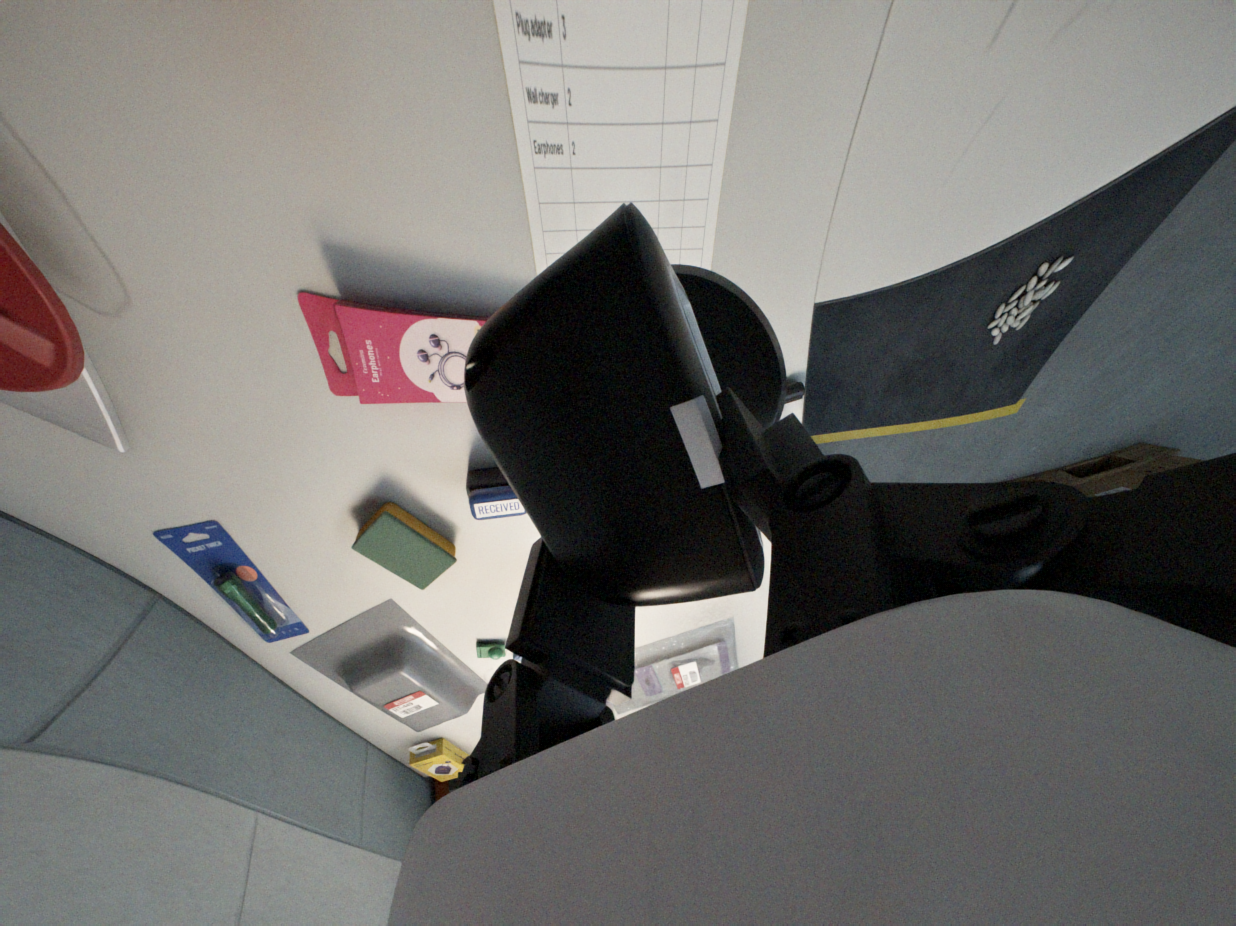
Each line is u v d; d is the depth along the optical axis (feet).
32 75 0.712
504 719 0.262
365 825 2.354
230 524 1.259
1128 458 4.980
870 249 0.982
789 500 0.173
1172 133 1.018
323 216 0.785
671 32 0.729
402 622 1.873
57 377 0.877
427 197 0.784
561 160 0.779
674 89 0.758
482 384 0.202
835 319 3.232
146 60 0.700
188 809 1.312
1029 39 0.856
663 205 0.847
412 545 1.436
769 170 0.847
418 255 0.840
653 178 0.817
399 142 0.743
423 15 0.688
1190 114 1.009
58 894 0.992
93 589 1.215
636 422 0.203
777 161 0.842
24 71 0.711
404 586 1.713
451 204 0.795
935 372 3.757
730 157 0.823
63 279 0.827
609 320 0.166
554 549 0.289
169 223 0.782
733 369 0.456
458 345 0.954
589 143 0.772
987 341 3.594
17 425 0.981
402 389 1.013
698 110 0.777
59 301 0.818
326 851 1.964
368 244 0.816
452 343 0.946
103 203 0.772
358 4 0.681
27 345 0.839
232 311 0.861
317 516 1.340
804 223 0.919
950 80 0.849
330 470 1.218
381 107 0.722
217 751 1.501
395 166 0.757
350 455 1.198
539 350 0.182
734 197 0.863
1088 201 3.063
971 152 0.918
